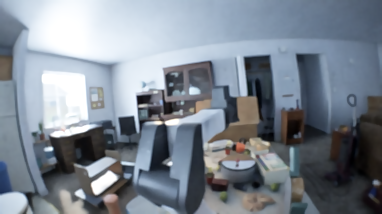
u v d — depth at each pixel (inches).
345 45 86.47
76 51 96.66
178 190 5.96
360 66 81.81
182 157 6.43
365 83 80.80
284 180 22.58
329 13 54.41
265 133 143.87
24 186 40.68
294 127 108.16
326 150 73.28
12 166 37.42
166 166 7.53
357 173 38.09
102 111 145.75
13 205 13.20
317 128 121.61
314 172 55.67
